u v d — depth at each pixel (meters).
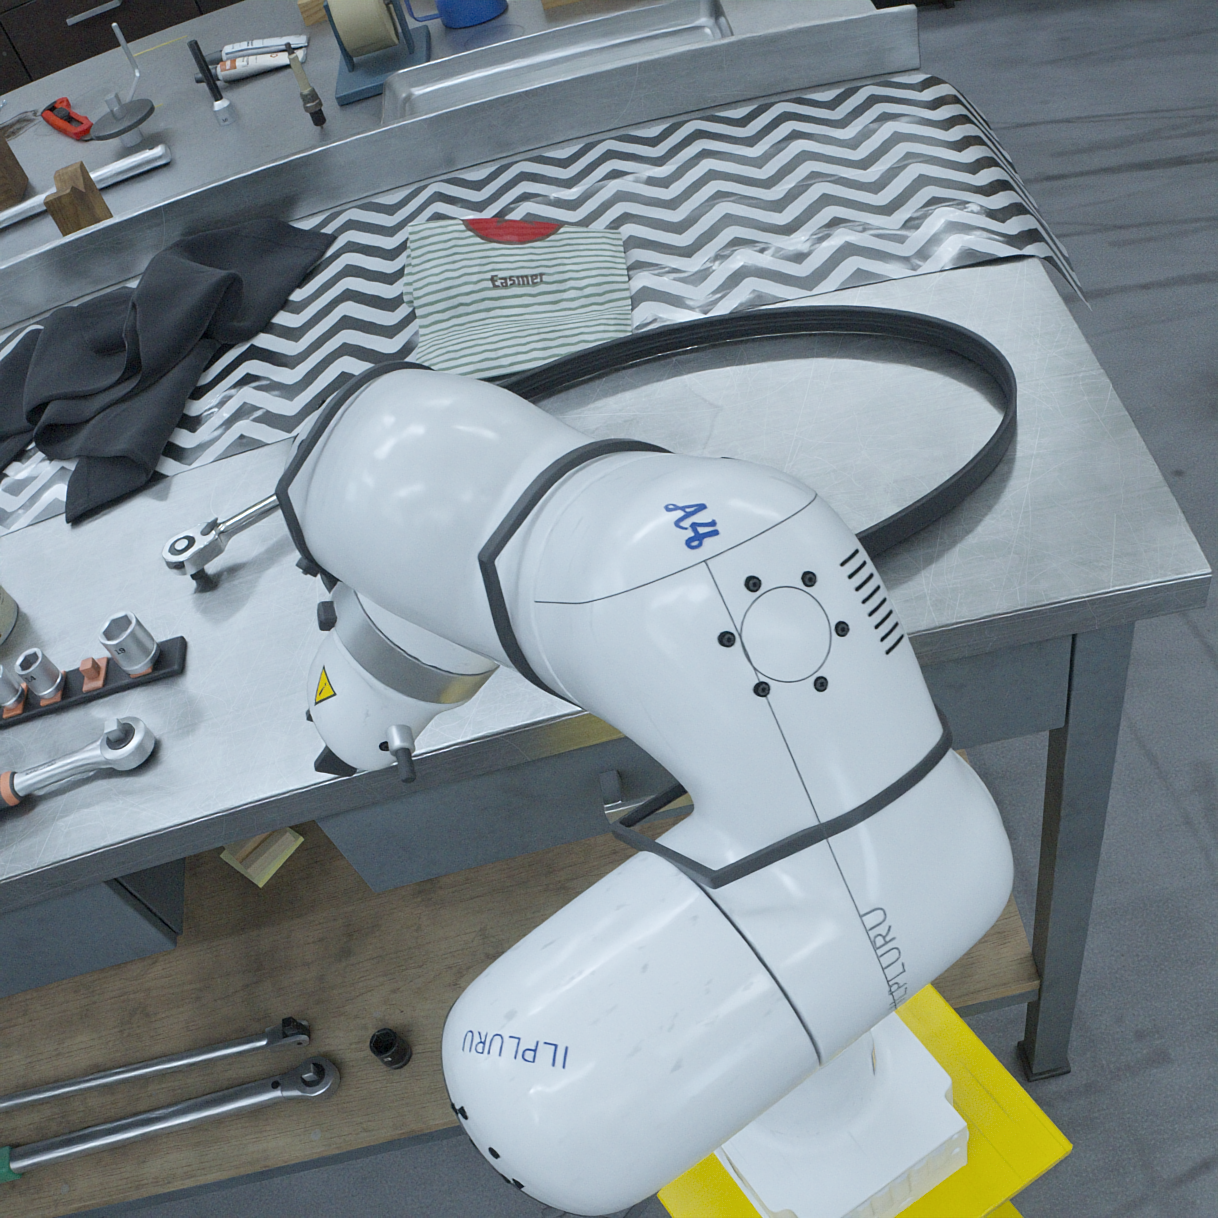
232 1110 1.276
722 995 0.325
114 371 0.897
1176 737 1.681
